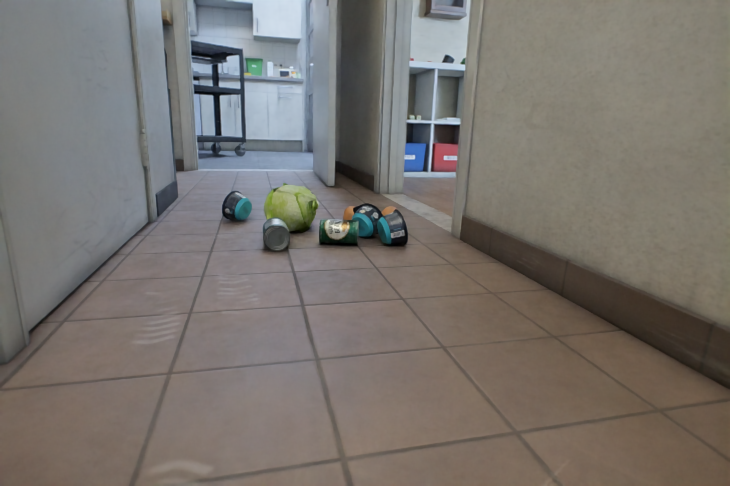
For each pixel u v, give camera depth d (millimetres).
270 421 496
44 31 757
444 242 1314
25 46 692
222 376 581
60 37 820
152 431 474
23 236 667
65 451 442
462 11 3128
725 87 591
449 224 1566
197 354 634
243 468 427
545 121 957
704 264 626
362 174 2563
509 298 886
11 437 459
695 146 633
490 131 1182
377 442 468
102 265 1010
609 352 678
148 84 1500
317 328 728
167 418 495
